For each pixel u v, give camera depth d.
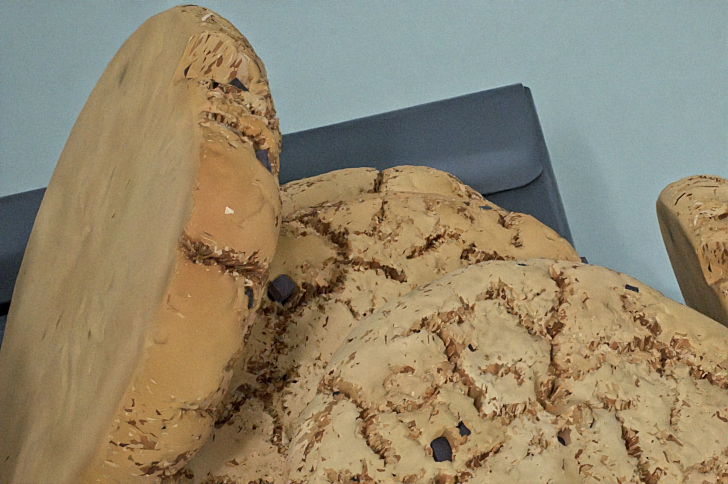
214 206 0.302
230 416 0.338
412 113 0.422
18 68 0.524
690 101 0.513
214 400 0.308
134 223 0.322
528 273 0.335
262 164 0.309
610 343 0.331
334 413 0.312
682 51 0.520
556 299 0.335
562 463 0.316
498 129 0.420
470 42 0.523
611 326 0.332
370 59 0.522
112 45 0.526
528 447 0.317
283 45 0.524
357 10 0.528
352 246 0.353
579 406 0.319
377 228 0.357
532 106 0.425
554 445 0.317
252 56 0.327
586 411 0.318
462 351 0.322
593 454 0.319
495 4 0.528
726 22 0.523
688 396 0.329
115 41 0.527
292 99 0.517
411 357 0.319
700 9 0.525
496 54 0.521
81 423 0.316
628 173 0.505
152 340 0.300
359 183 0.377
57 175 0.371
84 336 0.328
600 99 0.514
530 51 0.521
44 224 0.369
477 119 0.421
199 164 0.304
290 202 0.373
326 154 0.419
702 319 0.339
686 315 0.338
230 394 0.339
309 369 0.344
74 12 0.531
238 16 0.529
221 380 0.306
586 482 0.316
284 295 0.346
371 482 0.307
